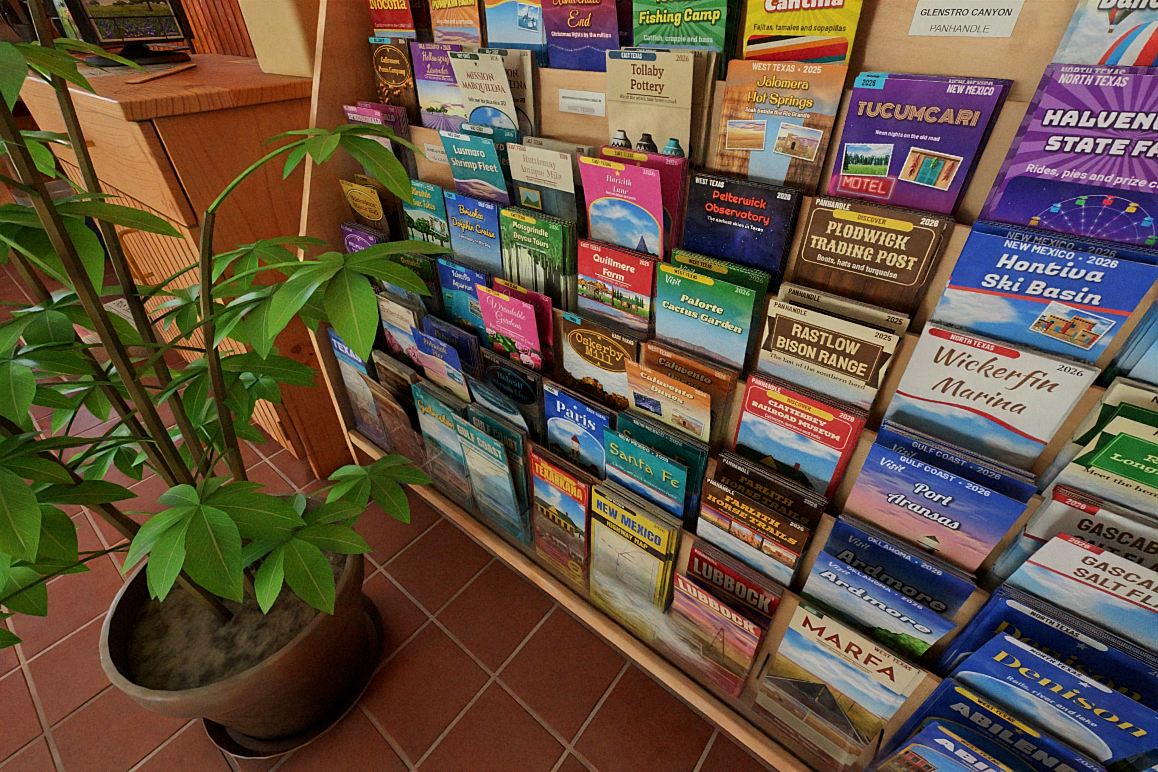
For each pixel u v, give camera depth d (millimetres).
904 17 420
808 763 566
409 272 420
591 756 737
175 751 749
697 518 595
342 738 760
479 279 681
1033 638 387
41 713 794
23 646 876
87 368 419
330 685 734
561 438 668
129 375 412
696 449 521
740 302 465
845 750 531
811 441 475
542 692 806
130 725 777
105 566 1000
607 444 572
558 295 639
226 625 666
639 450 538
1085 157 340
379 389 808
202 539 419
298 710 707
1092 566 344
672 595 637
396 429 891
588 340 611
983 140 387
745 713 604
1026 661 369
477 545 1026
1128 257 338
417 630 890
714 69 489
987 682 410
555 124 641
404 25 727
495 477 721
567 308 648
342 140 417
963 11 397
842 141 426
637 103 521
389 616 910
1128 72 326
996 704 409
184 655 636
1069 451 381
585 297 622
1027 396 381
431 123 748
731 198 481
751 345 515
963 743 392
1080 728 377
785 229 463
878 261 435
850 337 417
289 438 1075
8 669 846
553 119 639
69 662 854
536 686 814
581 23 556
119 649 634
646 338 590
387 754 743
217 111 777
